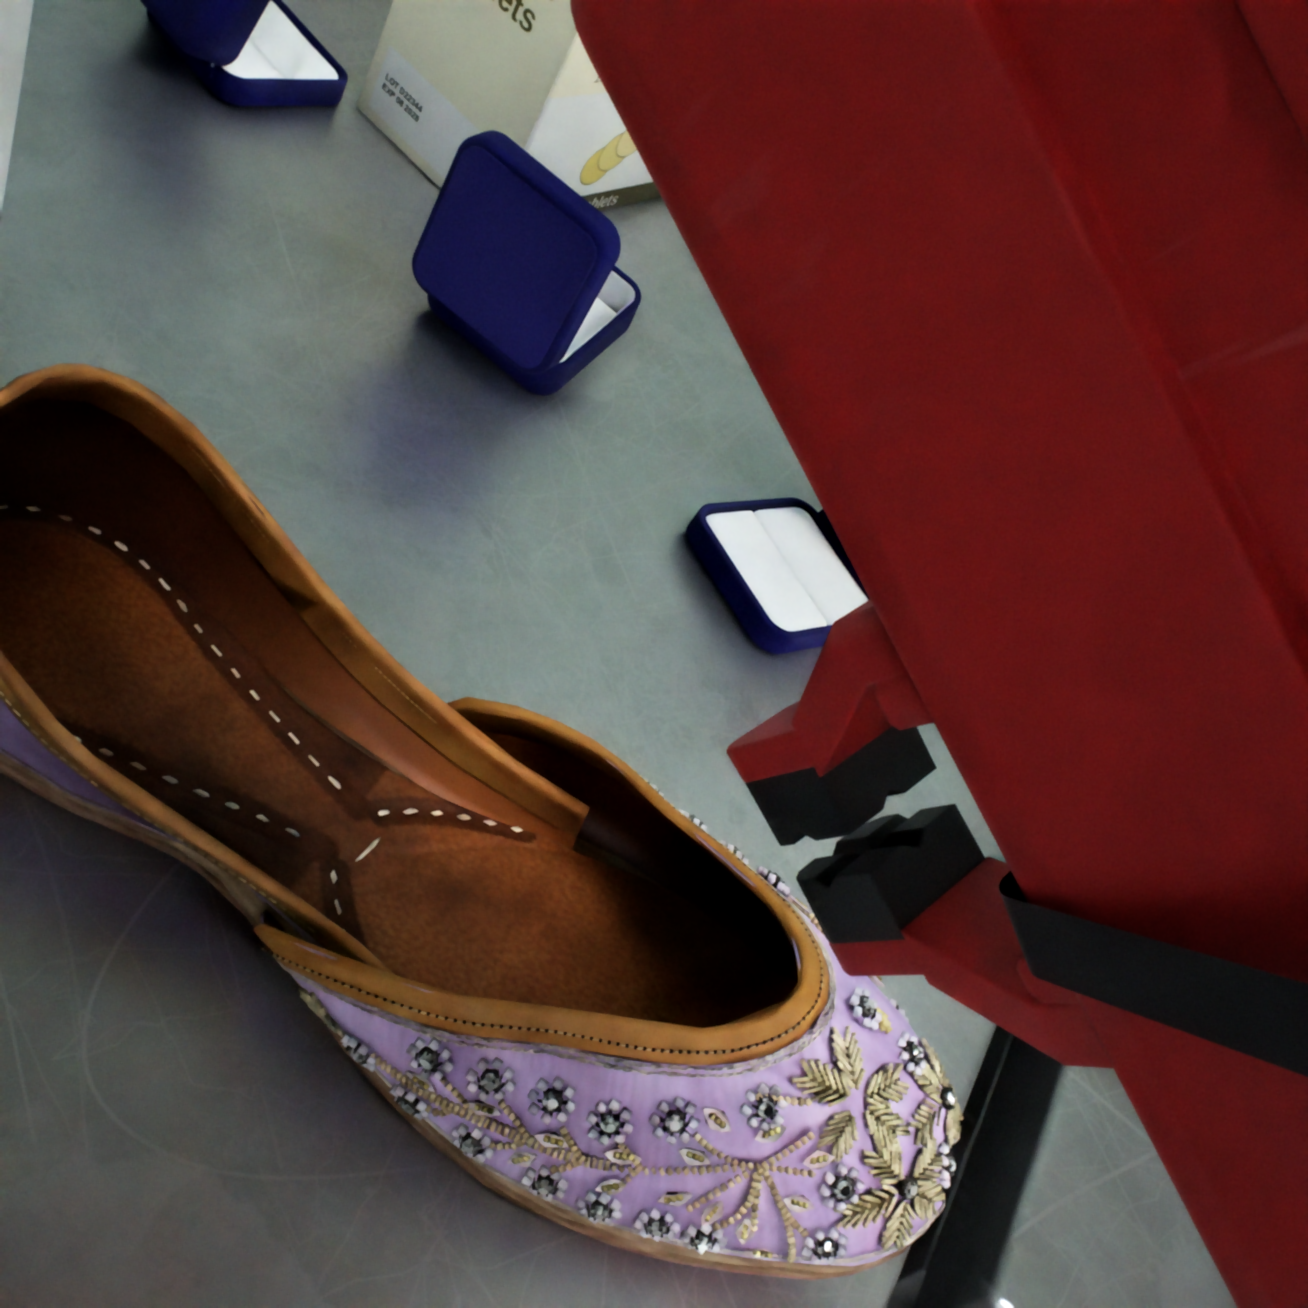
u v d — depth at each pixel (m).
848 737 0.152
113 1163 0.219
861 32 0.099
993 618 0.114
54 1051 0.225
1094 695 0.109
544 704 0.328
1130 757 0.109
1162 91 0.087
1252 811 0.103
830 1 0.099
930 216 0.101
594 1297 0.243
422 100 0.441
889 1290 0.273
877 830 0.174
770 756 0.162
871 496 0.118
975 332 0.103
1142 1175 0.325
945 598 0.117
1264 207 0.085
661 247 0.501
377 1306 0.224
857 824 0.158
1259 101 0.083
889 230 0.104
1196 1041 0.117
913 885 0.161
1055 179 0.093
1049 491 0.104
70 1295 0.205
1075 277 0.095
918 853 0.162
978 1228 0.312
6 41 0.258
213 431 0.332
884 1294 0.272
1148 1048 0.122
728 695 0.362
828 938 0.171
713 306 0.492
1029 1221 0.300
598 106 0.437
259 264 0.382
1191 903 0.111
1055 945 0.124
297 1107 0.239
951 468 0.110
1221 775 0.104
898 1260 0.278
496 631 0.336
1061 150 0.093
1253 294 0.088
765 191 0.112
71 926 0.240
